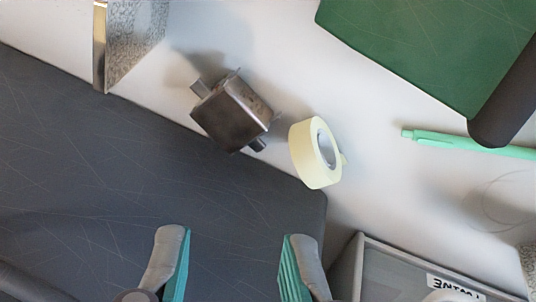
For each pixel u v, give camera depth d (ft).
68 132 1.115
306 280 0.498
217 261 0.988
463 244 1.324
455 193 1.223
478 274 1.383
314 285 0.490
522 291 1.383
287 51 1.102
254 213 1.142
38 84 1.208
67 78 1.274
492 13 0.676
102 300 0.820
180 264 0.504
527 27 0.655
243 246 1.048
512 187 1.164
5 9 1.226
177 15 1.115
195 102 1.259
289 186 1.272
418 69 0.782
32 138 1.055
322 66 1.102
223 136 1.182
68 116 1.159
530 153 1.059
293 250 0.555
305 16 1.038
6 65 1.217
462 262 1.369
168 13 1.110
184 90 1.244
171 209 1.053
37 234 0.870
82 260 0.867
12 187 0.929
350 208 1.348
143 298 0.436
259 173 1.268
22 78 1.202
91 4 1.153
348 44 0.836
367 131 1.178
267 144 1.283
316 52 1.084
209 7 1.082
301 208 1.220
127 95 1.303
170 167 1.157
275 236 1.108
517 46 0.676
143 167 1.122
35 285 0.674
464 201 1.231
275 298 0.968
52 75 1.259
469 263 1.364
